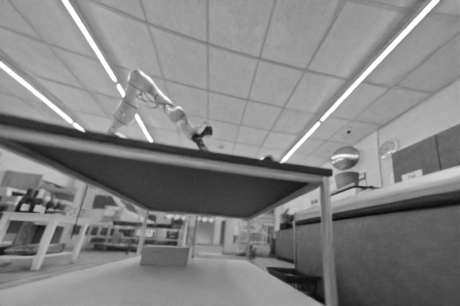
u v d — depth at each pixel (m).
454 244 0.745
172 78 2.507
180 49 2.145
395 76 2.336
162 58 2.267
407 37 1.970
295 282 1.329
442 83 2.449
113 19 1.981
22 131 0.631
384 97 2.617
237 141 3.856
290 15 1.795
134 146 0.670
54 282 0.862
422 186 0.846
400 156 2.515
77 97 3.081
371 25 1.866
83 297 0.663
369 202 1.082
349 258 1.187
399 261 0.908
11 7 2.083
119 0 1.839
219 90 2.617
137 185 1.179
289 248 4.723
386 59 2.149
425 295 0.813
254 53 2.109
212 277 1.065
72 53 2.389
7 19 2.194
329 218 0.762
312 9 1.755
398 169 2.514
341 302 1.225
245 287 0.885
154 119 3.377
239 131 3.507
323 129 3.301
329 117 3.003
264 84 2.471
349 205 1.223
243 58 2.171
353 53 2.084
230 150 4.253
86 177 1.079
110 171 0.955
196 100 2.834
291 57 2.129
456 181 0.756
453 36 1.991
